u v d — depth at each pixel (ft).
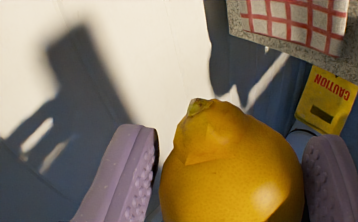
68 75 0.742
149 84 1.083
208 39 1.268
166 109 1.265
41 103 0.696
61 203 0.942
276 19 0.833
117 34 0.824
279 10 0.791
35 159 0.751
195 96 1.426
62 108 0.777
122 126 0.201
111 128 1.019
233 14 1.140
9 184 0.673
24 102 0.637
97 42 0.774
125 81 0.964
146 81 1.059
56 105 0.751
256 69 2.018
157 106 1.197
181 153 0.176
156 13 0.914
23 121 0.658
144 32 0.918
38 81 0.654
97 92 0.883
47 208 0.879
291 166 0.167
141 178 0.170
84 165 0.977
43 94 0.690
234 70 1.675
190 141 0.166
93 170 1.035
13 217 0.719
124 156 0.168
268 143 0.166
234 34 1.241
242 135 0.167
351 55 0.740
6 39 0.494
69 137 0.854
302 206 0.179
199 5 1.082
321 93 2.350
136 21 0.860
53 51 0.654
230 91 1.788
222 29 1.326
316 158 0.169
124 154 0.169
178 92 1.280
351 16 0.624
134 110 1.082
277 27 0.854
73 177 0.949
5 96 0.567
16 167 0.685
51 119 0.755
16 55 0.548
